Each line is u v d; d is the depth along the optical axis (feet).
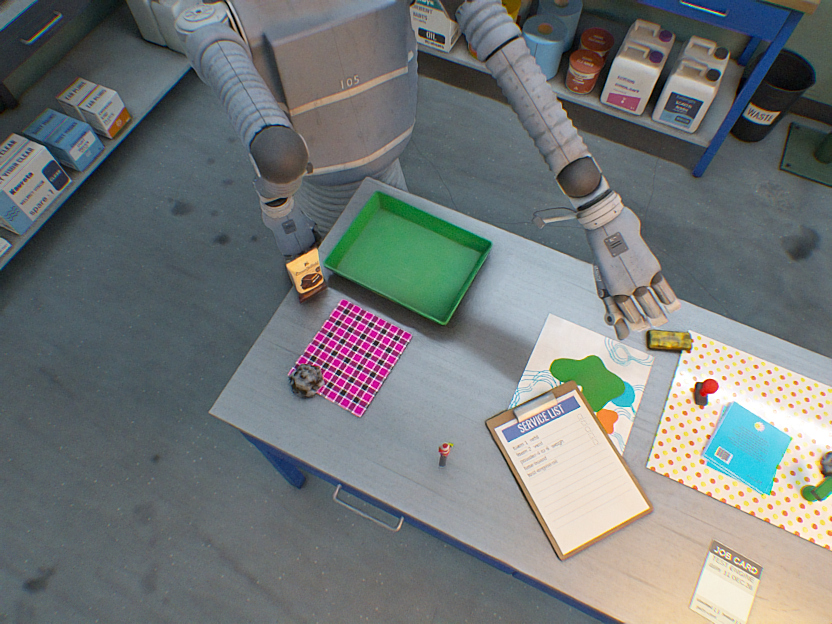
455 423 4.371
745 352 4.642
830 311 7.962
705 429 4.350
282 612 6.286
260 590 6.381
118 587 6.384
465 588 6.402
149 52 9.230
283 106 5.049
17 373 7.495
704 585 3.877
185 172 8.982
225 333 7.765
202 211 8.654
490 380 4.525
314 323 4.737
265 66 4.785
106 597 6.338
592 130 9.412
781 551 3.979
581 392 4.468
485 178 8.959
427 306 4.797
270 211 5.244
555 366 4.575
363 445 4.293
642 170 9.048
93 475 6.924
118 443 7.097
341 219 5.197
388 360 4.584
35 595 6.341
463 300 4.838
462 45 9.333
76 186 8.091
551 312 4.793
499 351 4.635
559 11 8.723
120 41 9.343
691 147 9.265
